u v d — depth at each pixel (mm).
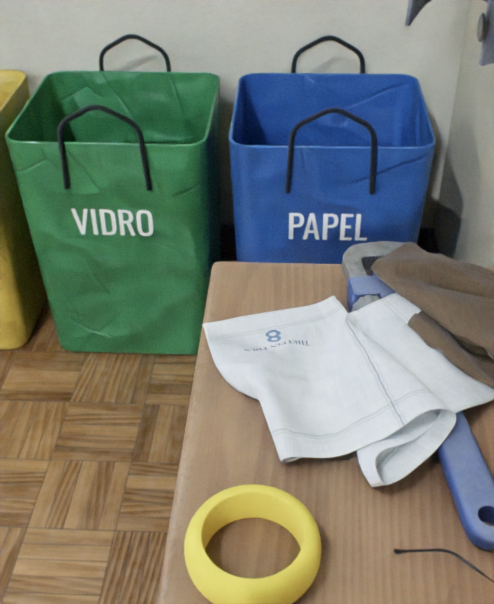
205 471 580
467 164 1244
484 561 517
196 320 1301
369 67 1338
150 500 1106
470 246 1207
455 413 590
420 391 592
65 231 1202
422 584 504
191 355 1351
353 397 614
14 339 1354
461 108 1301
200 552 492
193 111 1350
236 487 533
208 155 1146
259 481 572
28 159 1127
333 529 538
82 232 1198
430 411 593
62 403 1262
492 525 539
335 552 524
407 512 549
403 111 1324
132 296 1274
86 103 1353
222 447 598
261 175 1122
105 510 1094
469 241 1215
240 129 1274
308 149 1092
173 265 1230
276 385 623
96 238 1207
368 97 1319
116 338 1334
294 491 564
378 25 1295
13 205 1271
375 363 625
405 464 564
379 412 594
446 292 678
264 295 751
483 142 1144
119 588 998
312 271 782
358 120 1054
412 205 1140
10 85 1343
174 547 528
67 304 1293
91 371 1322
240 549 526
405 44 1311
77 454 1176
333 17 1292
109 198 1160
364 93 1315
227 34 1318
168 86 1328
